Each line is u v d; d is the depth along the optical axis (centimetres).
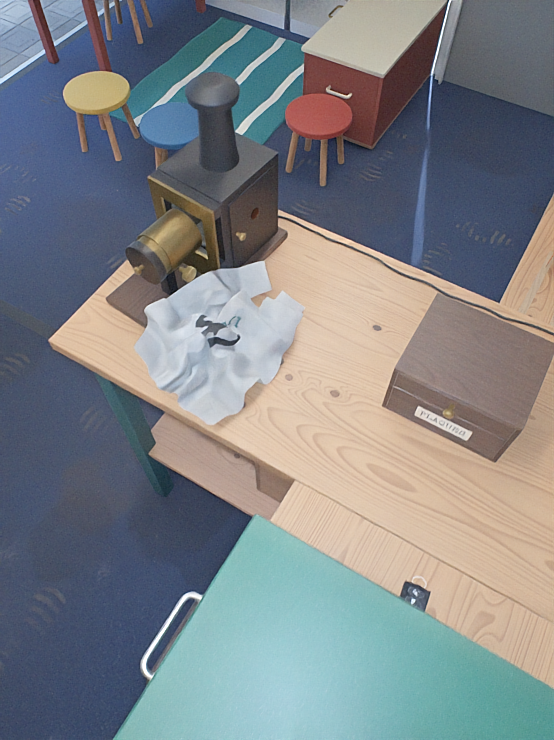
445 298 92.7
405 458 91.3
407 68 248.7
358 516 86.3
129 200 241.2
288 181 248.4
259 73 288.9
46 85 282.7
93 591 160.0
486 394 83.5
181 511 172.1
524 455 91.8
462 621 78.8
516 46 258.5
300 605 59.9
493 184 248.9
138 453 148.8
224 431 93.4
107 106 230.5
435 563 82.8
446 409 84.3
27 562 163.9
